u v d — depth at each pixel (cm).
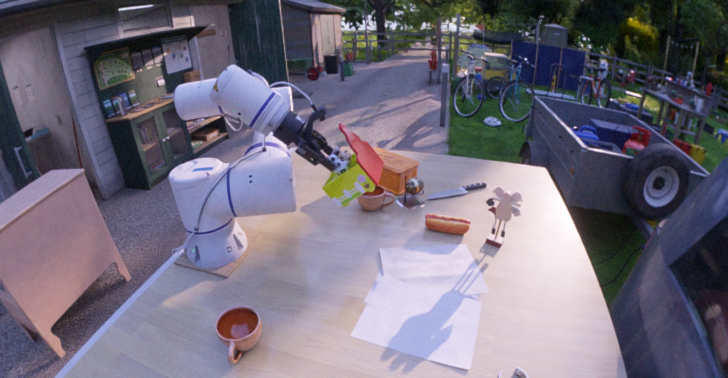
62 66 262.8
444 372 63.1
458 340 69.2
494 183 128.9
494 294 79.2
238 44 512.1
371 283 88.2
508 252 92.1
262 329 78.2
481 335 69.4
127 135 323.3
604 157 158.1
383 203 122.3
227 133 478.3
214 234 94.4
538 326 68.3
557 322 68.0
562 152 202.3
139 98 361.8
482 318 73.4
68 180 168.5
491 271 86.4
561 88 703.1
